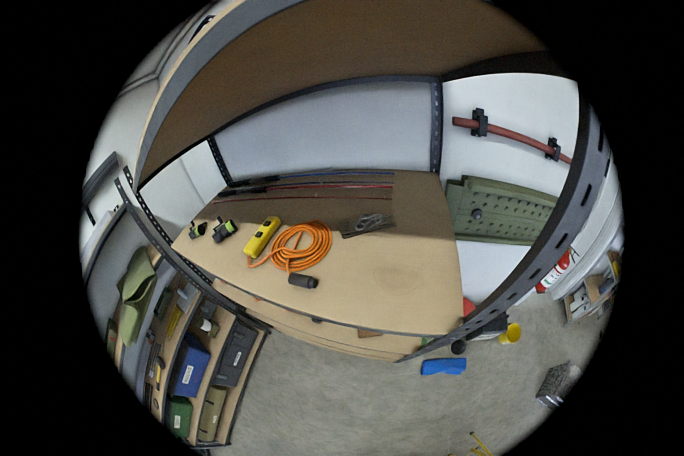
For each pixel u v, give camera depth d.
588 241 0.438
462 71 0.170
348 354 1.257
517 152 0.395
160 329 0.519
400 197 0.496
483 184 0.496
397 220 0.427
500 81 0.242
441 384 0.887
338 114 0.532
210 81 0.084
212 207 0.707
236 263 0.397
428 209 0.441
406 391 0.921
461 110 0.395
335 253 0.380
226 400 0.728
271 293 0.323
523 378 0.541
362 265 0.347
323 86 0.449
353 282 0.322
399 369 1.087
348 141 0.607
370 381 1.046
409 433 0.589
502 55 0.051
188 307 0.678
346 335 0.574
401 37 0.088
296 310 0.301
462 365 0.906
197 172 0.933
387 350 0.509
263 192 0.665
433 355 1.109
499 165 0.470
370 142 0.589
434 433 0.521
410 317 0.254
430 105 0.424
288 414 0.805
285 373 1.133
